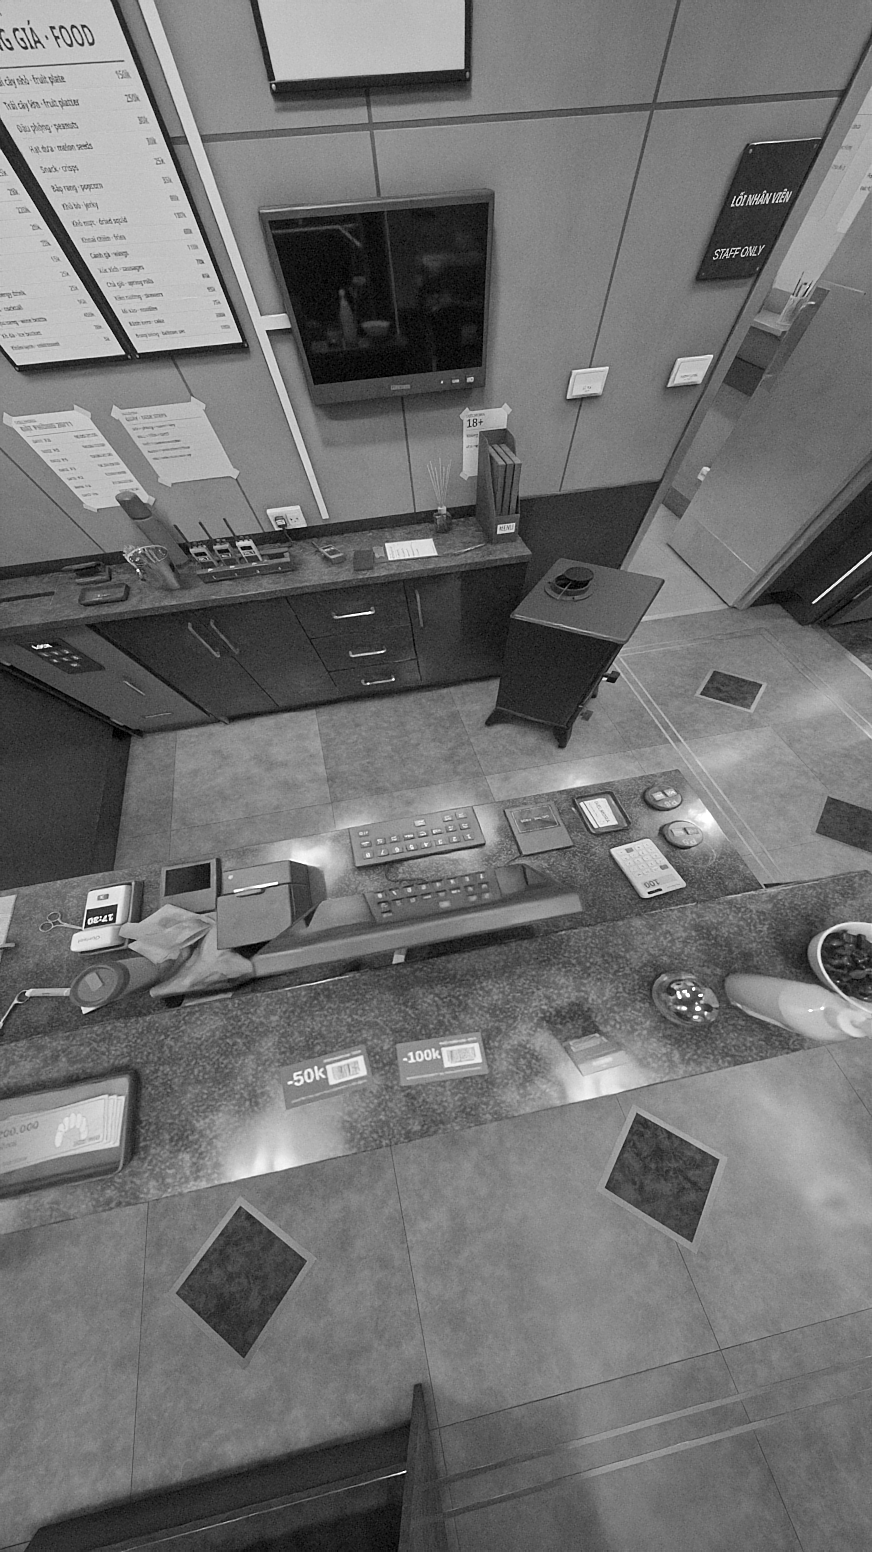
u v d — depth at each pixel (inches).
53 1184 18.24
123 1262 45.43
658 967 22.27
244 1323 42.80
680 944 22.82
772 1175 47.20
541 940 23.19
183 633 58.01
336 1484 35.35
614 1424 38.78
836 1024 15.91
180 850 70.78
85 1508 37.43
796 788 72.78
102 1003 23.30
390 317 37.99
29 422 41.52
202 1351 41.95
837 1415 38.60
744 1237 44.75
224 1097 19.99
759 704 82.85
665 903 31.15
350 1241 45.65
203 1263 45.14
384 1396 40.09
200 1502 36.57
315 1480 36.55
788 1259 43.80
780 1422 38.51
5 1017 28.51
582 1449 38.12
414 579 56.44
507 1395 39.86
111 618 52.88
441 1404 39.72
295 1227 46.37
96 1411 40.23
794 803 71.29
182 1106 19.86
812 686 84.81
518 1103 19.47
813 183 35.82
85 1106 19.80
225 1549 33.70
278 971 15.51
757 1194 46.44
